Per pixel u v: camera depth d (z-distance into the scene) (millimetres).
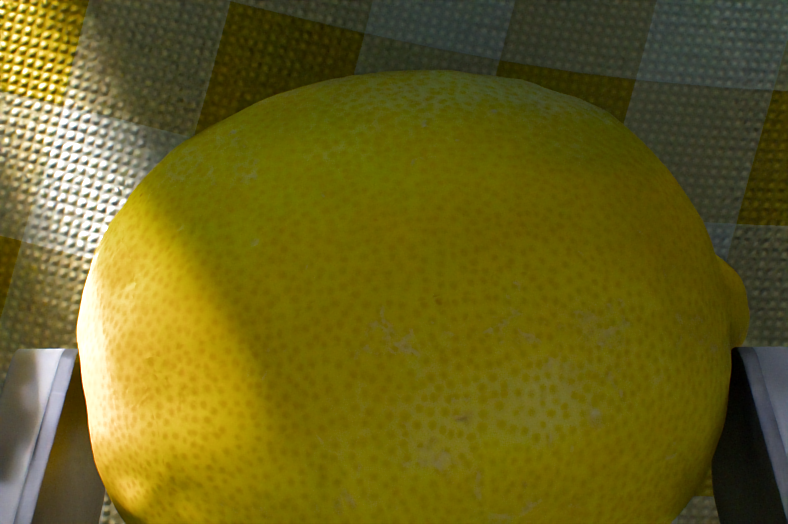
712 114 182
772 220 181
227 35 183
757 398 141
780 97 181
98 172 183
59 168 183
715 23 182
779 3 182
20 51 184
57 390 143
